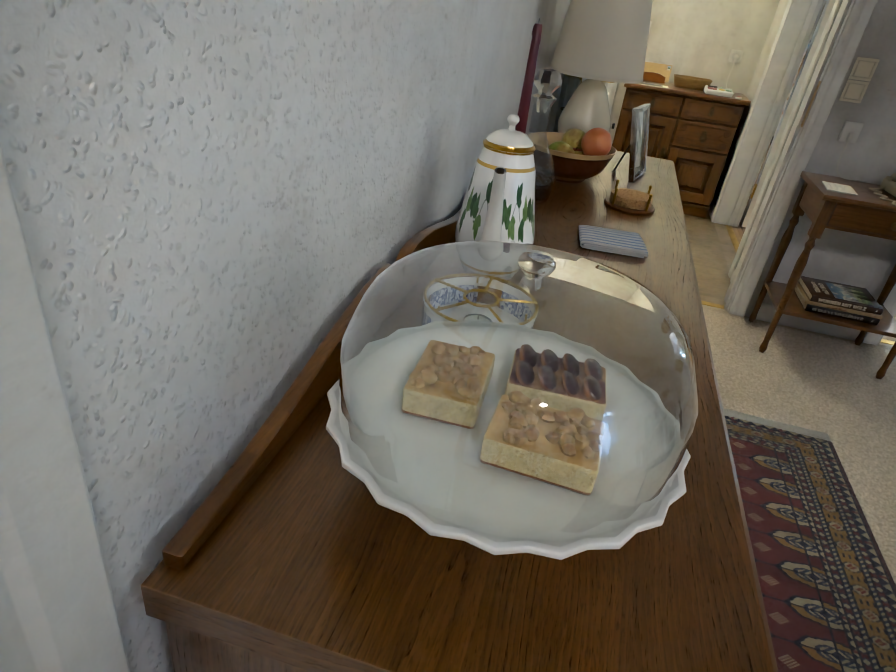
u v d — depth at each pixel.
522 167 0.878
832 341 2.868
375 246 0.791
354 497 0.536
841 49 2.405
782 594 1.562
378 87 0.677
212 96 0.406
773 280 2.886
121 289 0.366
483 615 0.452
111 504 0.405
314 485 0.543
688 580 0.503
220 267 0.460
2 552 0.313
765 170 4.040
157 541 0.467
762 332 2.863
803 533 1.757
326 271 0.656
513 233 0.909
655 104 4.079
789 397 2.394
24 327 0.289
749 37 4.106
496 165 0.875
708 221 4.286
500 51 1.266
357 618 0.438
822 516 1.827
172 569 0.455
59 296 0.324
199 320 0.450
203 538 0.473
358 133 0.653
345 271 0.709
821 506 1.864
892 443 2.209
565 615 0.461
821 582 1.611
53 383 0.313
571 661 0.430
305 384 0.605
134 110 0.344
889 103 2.456
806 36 3.656
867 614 1.543
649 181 1.623
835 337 2.909
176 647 0.499
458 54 0.961
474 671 0.415
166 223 0.391
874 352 2.820
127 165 0.348
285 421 0.571
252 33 0.432
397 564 0.482
